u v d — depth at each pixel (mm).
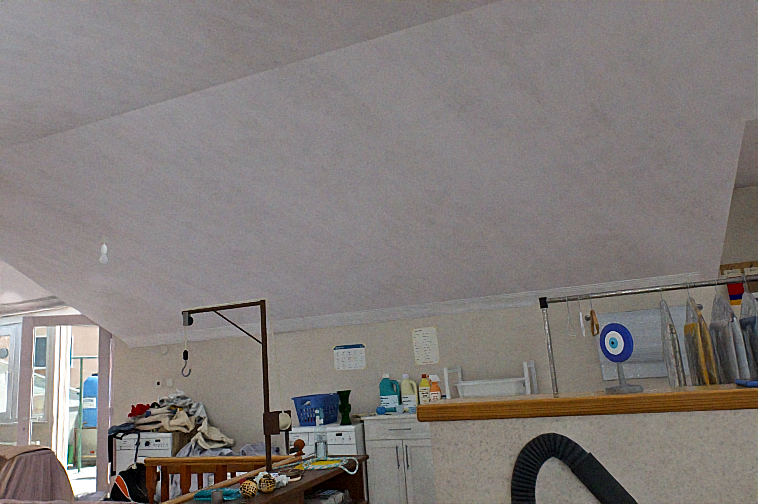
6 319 6553
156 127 3105
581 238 3659
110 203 3746
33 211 3898
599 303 4187
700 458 853
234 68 2678
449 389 4066
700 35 2378
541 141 2965
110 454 4870
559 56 2520
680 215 3384
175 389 5500
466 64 2596
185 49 2498
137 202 3712
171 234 4006
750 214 3912
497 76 2639
